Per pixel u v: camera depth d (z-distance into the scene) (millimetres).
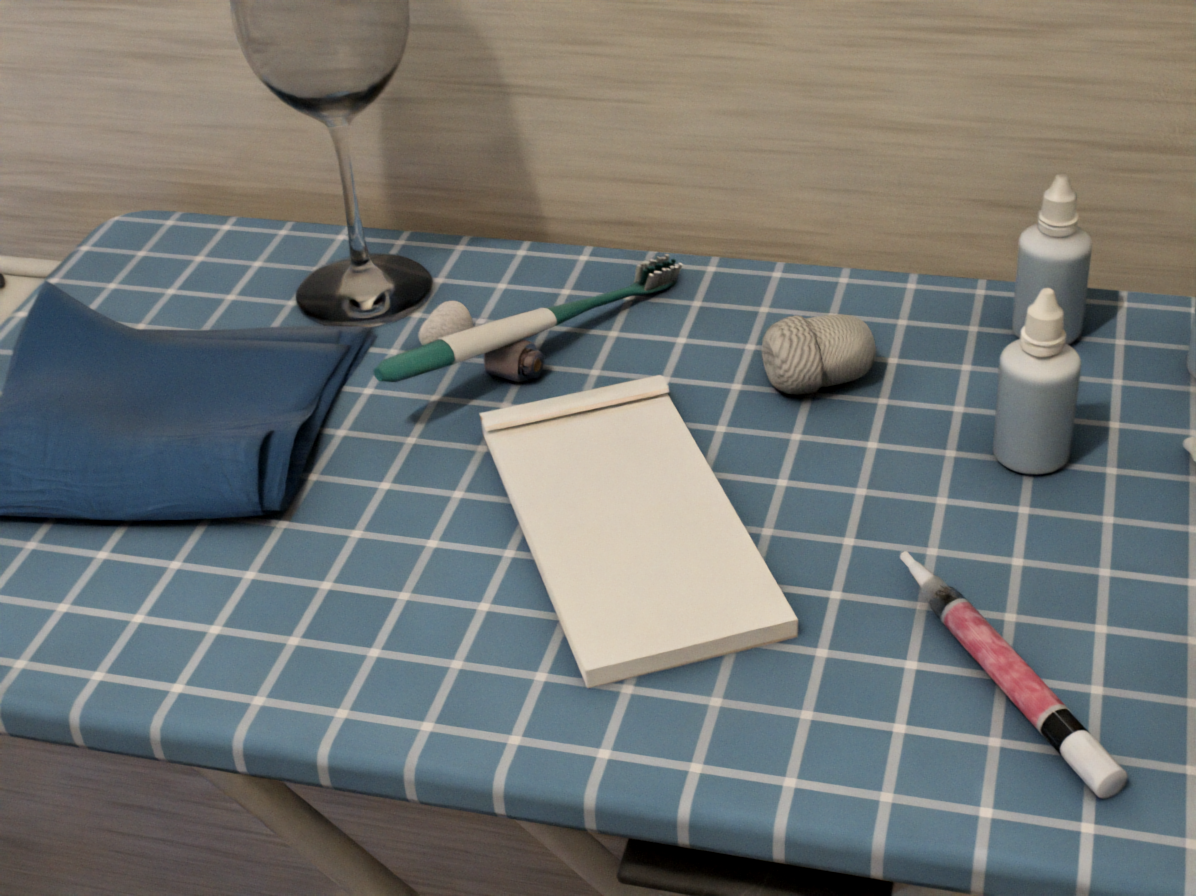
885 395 821
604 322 885
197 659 702
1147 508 744
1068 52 860
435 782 650
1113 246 913
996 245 930
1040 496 755
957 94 887
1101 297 877
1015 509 749
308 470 799
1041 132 887
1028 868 599
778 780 634
